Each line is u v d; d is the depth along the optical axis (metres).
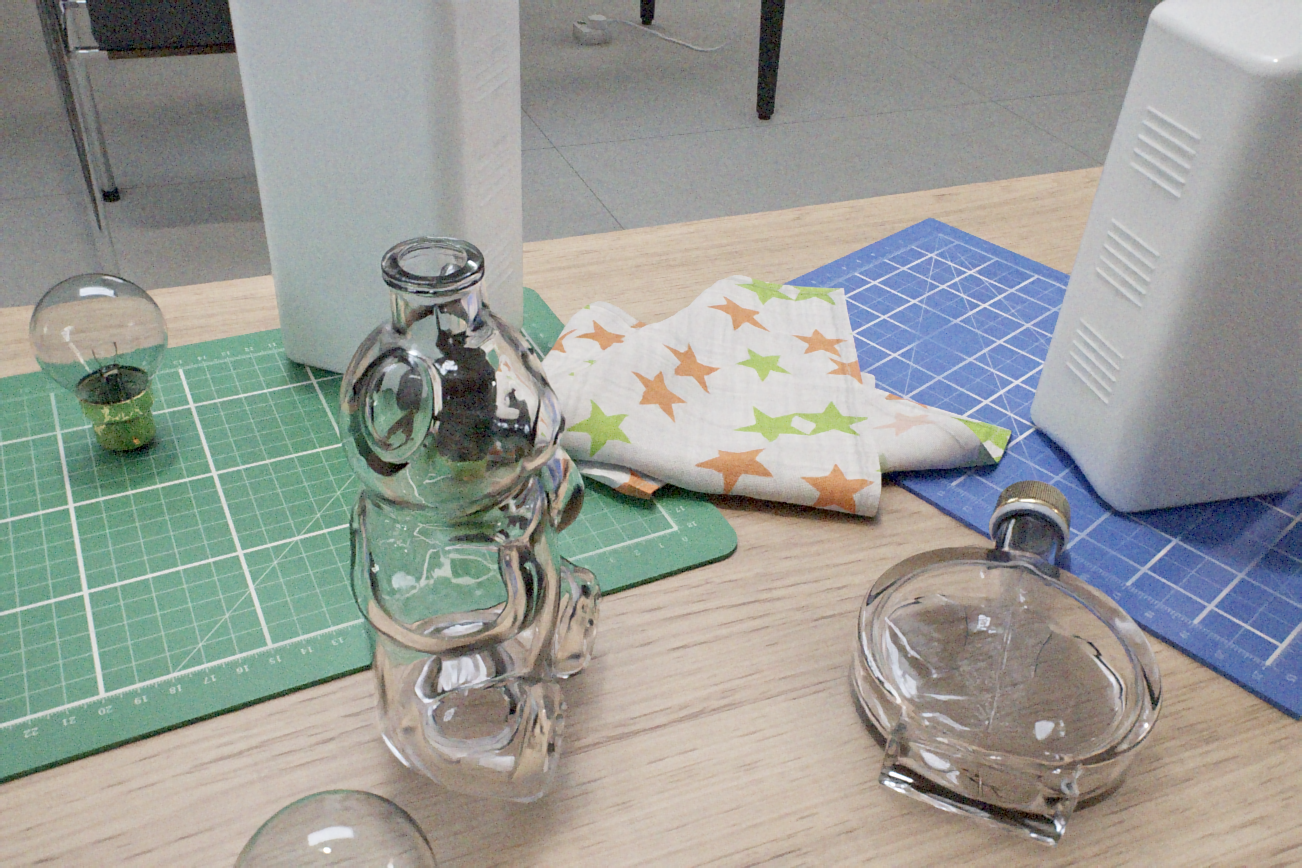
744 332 0.544
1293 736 0.379
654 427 0.465
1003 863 0.334
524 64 3.085
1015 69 3.271
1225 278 0.400
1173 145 0.402
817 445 0.473
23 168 2.387
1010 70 3.262
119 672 0.370
